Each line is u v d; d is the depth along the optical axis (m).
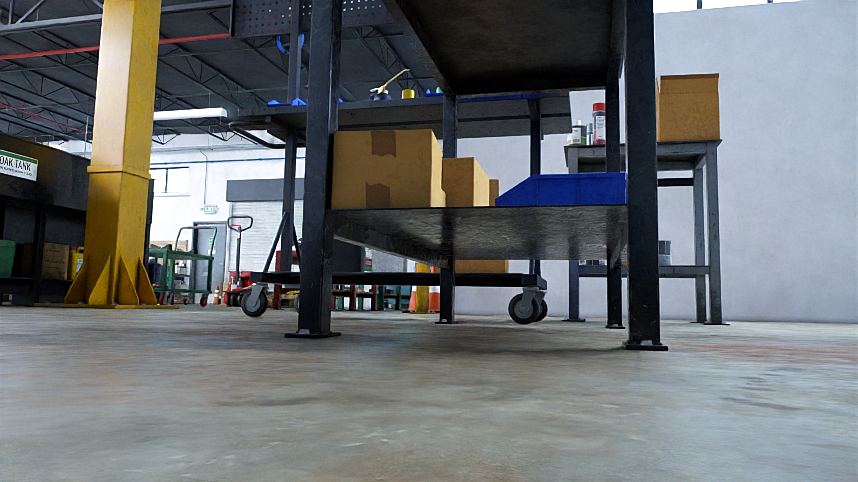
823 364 0.802
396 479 0.231
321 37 1.263
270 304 8.598
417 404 0.409
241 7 3.301
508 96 2.592
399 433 0.315
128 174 4.725
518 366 0.690
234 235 15.736
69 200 4.928
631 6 1.116
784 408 0.419
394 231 1.537
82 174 5.057
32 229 5.053
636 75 1.101
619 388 0.514
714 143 3.214
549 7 1.820
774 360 0.854
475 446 0.289
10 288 4.917
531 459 0.266
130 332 1.237
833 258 4.790
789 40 5.036
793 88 4.990
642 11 1.110
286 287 6.391
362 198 1.227
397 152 1.227
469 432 0.321
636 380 0.576
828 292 4.774
